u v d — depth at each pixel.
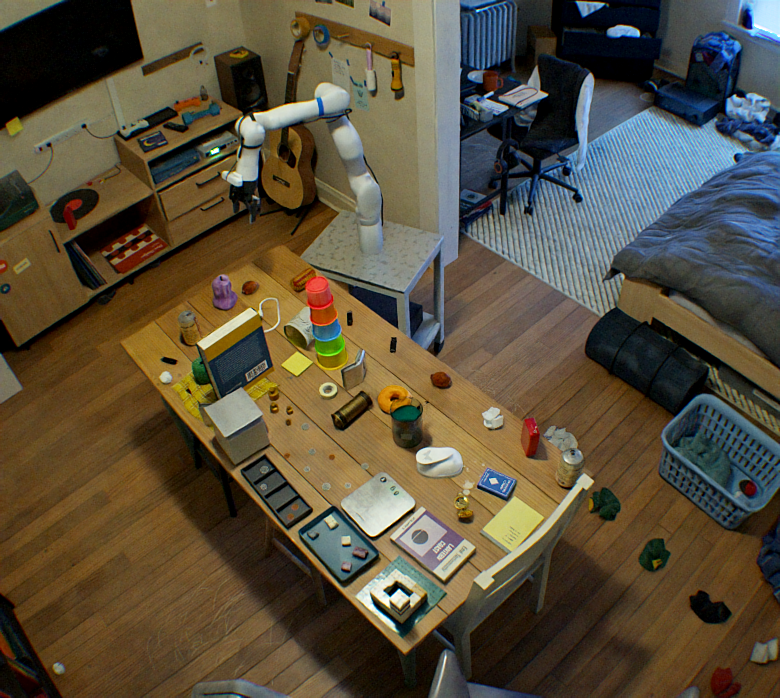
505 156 3.627
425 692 2.163
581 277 3.542
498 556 1.743
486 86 3.474
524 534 1.776
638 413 2.930
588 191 4.091
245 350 2.063
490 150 4.435
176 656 2.263
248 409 1.920
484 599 1.600
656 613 2.296
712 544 2.466
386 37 2.868
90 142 3.443
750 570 2.365
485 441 1.996
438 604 1.660
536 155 3.602
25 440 2.960
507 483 1.873
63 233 3.206
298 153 3.625
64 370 3.260
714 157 4.371
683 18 4.921
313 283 1.996
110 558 2.543
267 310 2.414
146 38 3.312
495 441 1.994
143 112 3.583
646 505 2.615
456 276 3.588
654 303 2.980
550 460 1.939
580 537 2.543
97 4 2.897
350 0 2.886
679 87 4.807
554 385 3.063
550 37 5.143
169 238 3.652
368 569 1.736
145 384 3.174
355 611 2.387
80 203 3.368
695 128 4.640
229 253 3.814
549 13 5.233
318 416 2.086
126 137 3.395
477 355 3.207
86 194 3.420
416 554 1.736
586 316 3.350
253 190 2.159
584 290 3.469
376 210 2.534
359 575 1.725
